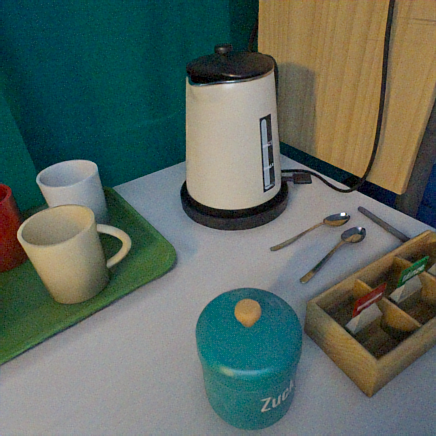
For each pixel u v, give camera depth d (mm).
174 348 384
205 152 493
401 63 484
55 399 349
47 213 433
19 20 629
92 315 425
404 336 361
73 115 733
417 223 533
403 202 584
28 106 700
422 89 474
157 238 500
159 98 817
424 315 397
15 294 455
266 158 505
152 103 810
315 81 606
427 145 511
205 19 801
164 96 823
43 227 435
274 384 276
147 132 832
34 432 328
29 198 662
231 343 283
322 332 361
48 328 388
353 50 531
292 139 704
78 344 395
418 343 336
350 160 608
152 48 756
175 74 819
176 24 768
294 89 651
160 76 796
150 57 761
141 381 357
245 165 495
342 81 564
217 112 458
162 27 751
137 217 542
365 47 515
